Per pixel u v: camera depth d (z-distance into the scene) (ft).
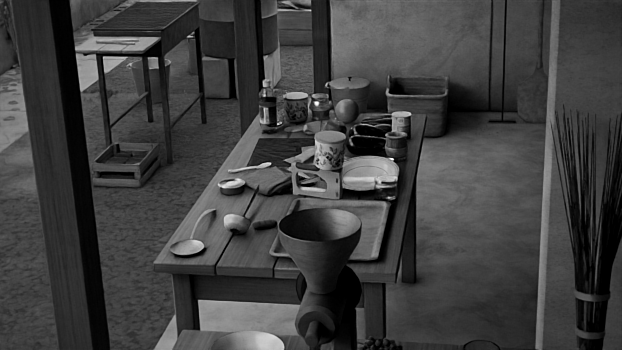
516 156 19.300
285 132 13.397
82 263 8.717
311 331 6.727
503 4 21.116
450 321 13.443
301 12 28.051
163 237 16.350
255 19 15.047
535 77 20.966
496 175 18.398
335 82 21.447
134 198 17.987
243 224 10.199
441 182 18.167
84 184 8.654
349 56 22.080
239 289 9.942
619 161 7.202
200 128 21.632
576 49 7.333
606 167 7.039
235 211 10.920
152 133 21.427
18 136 21.565
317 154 10.919
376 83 22.192
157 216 17.177
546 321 8.141
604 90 7.403
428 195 17.610
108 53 17.892
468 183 18.076
